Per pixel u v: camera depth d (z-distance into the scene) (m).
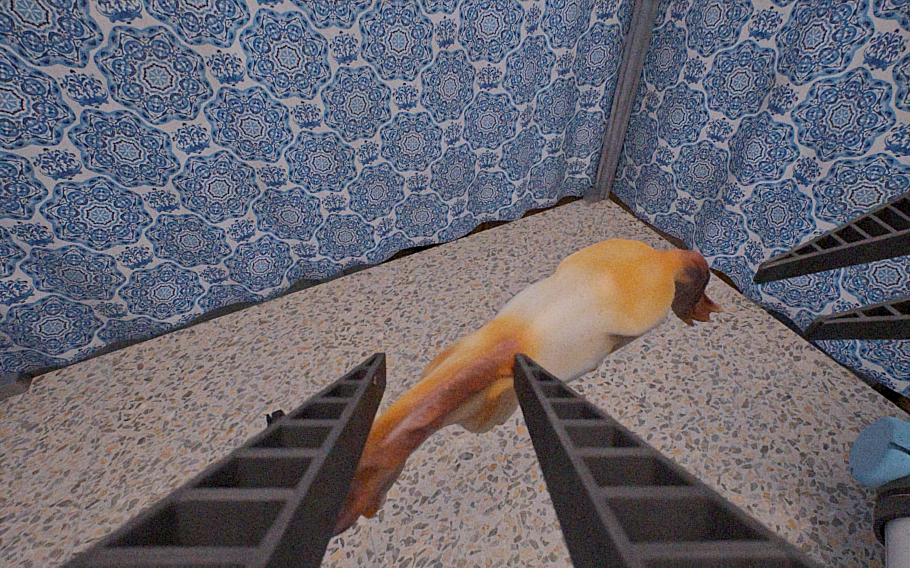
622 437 0.095
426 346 0.673
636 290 0.168
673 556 0.058
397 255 1.959
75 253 0.576
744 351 0.643
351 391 0.122
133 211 0.590
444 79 0.651
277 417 0.495
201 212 0.613
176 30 0.484
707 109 0.694
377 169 0.712
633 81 0.782
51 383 0.647
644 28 0.710
